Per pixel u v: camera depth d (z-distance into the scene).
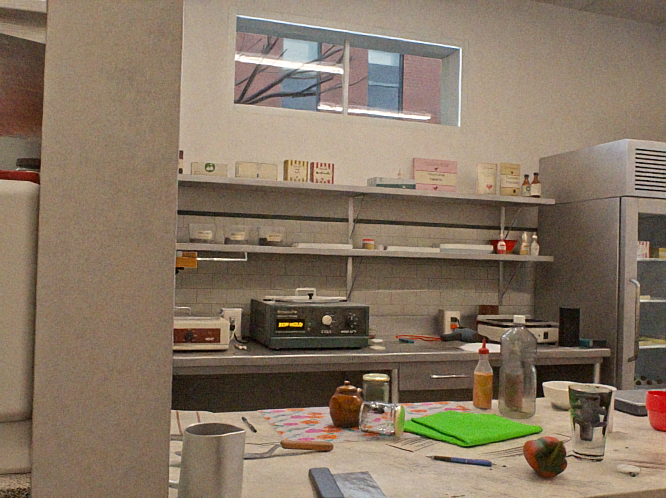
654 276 3.857
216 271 3.325
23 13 0.508
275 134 3.424
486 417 1.650
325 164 3.314
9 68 0.662
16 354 0.526
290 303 2.964
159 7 0.526
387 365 2.892
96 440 0.509
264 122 3.406
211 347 2.743
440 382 2.967
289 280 3.444
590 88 4.052
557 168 3.735
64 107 0.503
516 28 3.887
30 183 0.537
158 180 0.525
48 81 0.499
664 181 3.290
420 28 3.689
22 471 0.539
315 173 3.299
